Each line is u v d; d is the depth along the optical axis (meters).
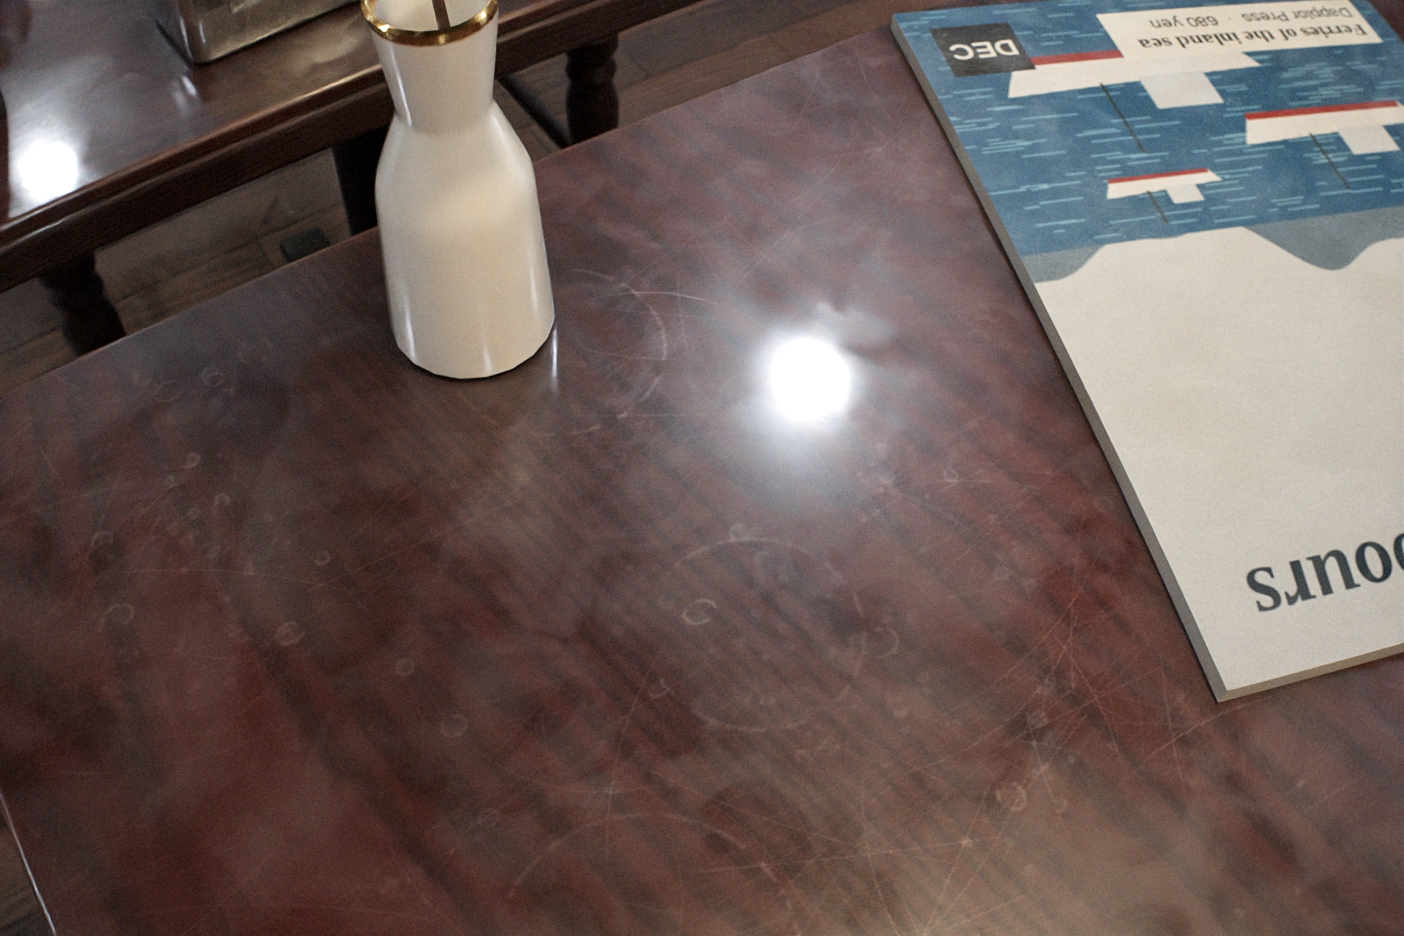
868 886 0.324
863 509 0.389
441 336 0.397
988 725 0.350
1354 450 0.397
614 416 0.406
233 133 0.481
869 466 0.398
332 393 0.408
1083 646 0.364
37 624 0.359
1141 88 0.493
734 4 1.565
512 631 0.363
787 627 0.366
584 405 0.408
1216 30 0.518
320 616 0.364
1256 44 0.514
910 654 0.362
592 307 0.431
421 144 0.353
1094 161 0.468
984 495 0.393
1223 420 0.402
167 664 0.354
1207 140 0.478
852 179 0.468
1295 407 0.406
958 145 0.474
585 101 1.138
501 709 0.350
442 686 0.353
